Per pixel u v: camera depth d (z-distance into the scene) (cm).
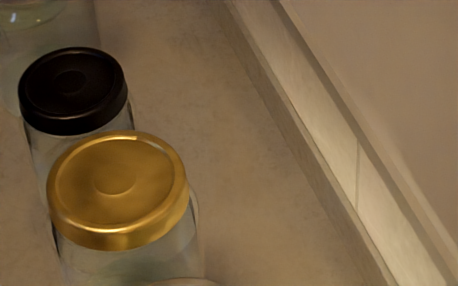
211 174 74.2
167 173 58.6
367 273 66.4
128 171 58.8
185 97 79.2
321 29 63.8
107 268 68.9
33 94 66.6
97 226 56.3
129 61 82.0
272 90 75.0
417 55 51.5
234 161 74.8
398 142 57.3
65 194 58.0
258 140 76.0
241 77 80.2
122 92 66.7
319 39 64.7
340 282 67.7
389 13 53.3
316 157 69.9
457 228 52.9
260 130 76.6
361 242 65.8
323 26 63.3
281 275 68.3
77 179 58.7
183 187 57.9
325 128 67.7
